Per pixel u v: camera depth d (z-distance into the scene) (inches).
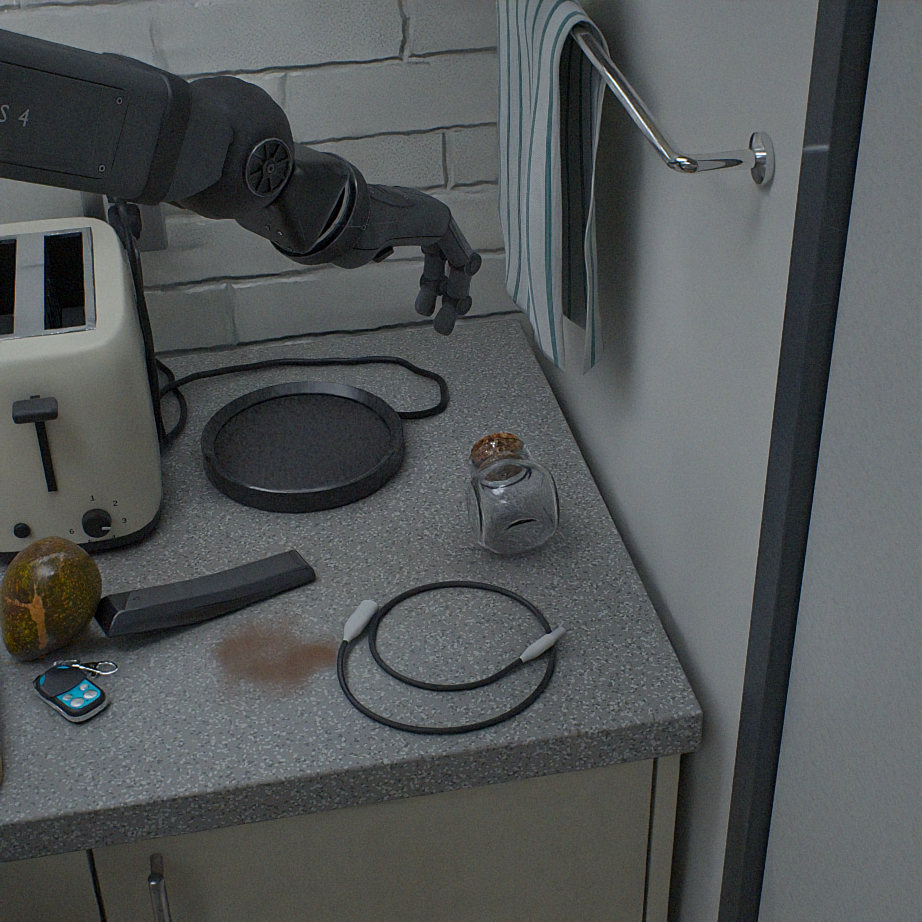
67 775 46.22
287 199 35.44
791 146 38.22
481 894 52.79
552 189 49.98
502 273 66.61
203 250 63.35
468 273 42.86
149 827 45.98
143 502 54.17
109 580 53.33
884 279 35.09
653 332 51.28
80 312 58.10
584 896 53.88
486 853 51.76
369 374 63.49
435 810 50.21
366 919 52.33
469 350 64.87
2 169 29.93
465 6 60.08
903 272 34.14
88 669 49.62
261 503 56.14
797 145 37.86
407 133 62.38
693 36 44.01
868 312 36.12
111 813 45.39
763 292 41.26
